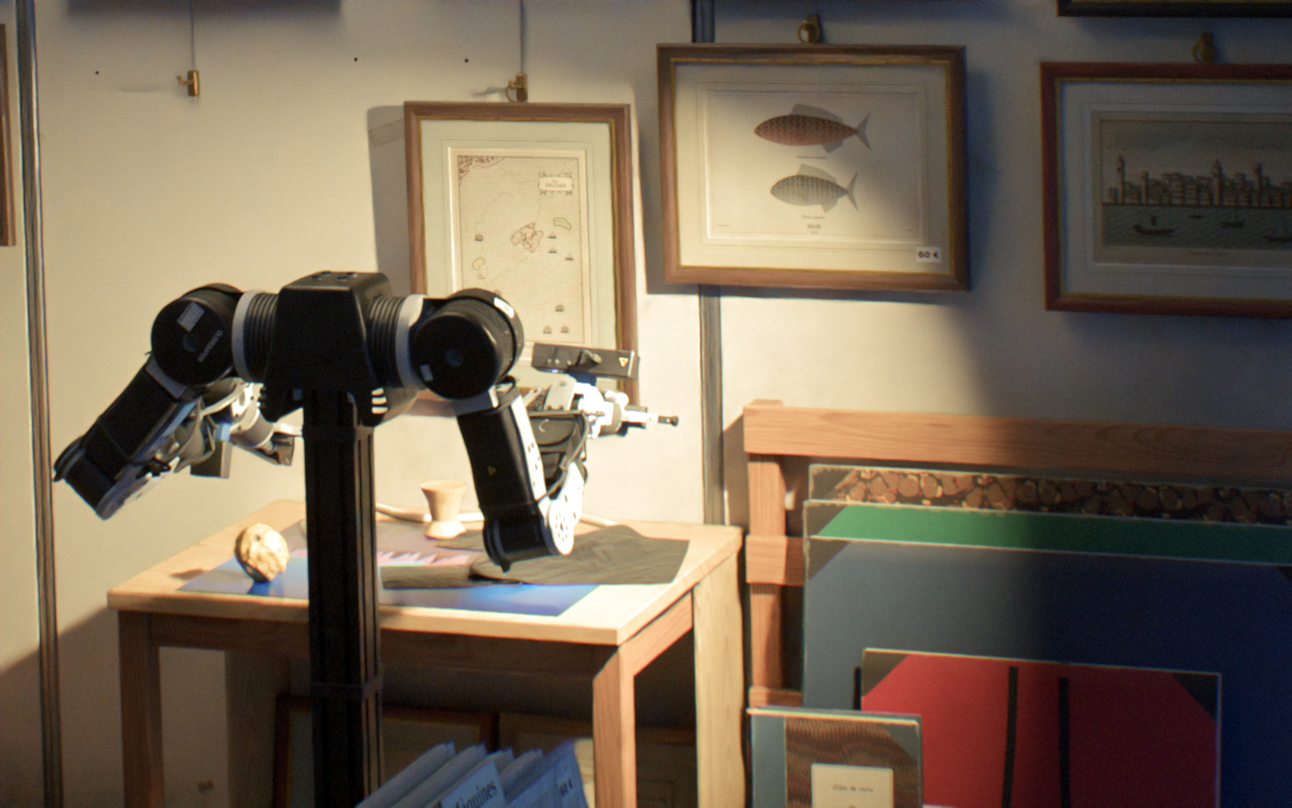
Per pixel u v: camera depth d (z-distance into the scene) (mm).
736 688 4680
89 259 5033
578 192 4725
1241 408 4458
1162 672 4353
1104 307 4477
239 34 4919
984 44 4539
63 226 5044
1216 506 4407
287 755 4903
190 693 5031
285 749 4903
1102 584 4409
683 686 4760
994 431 4514
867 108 4571
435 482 4719
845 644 4521
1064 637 4421
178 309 3945
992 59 4537
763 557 4640
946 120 4533
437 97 4819
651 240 4725
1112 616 4402
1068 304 4493
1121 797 4360
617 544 4554
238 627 4426
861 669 4512
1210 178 4421
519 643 4290
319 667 3941
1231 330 4455
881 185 4576
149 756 4477
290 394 3999
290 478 4947
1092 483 4465
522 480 3860
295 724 4908
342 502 3924
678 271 4681
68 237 5042
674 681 4764
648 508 4757
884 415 4565
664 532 4682
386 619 4318
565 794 2513
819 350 4653
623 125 4680
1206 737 4328
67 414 5066
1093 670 4384
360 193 4873
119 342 5027
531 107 4724
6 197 5033
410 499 4883
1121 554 4422
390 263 4865
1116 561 4404
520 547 3885
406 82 4834
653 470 4750
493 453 3864
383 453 4892
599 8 4724
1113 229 4472
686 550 4574
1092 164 4472
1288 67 4360
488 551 3900
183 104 4959
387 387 3883
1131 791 4356
